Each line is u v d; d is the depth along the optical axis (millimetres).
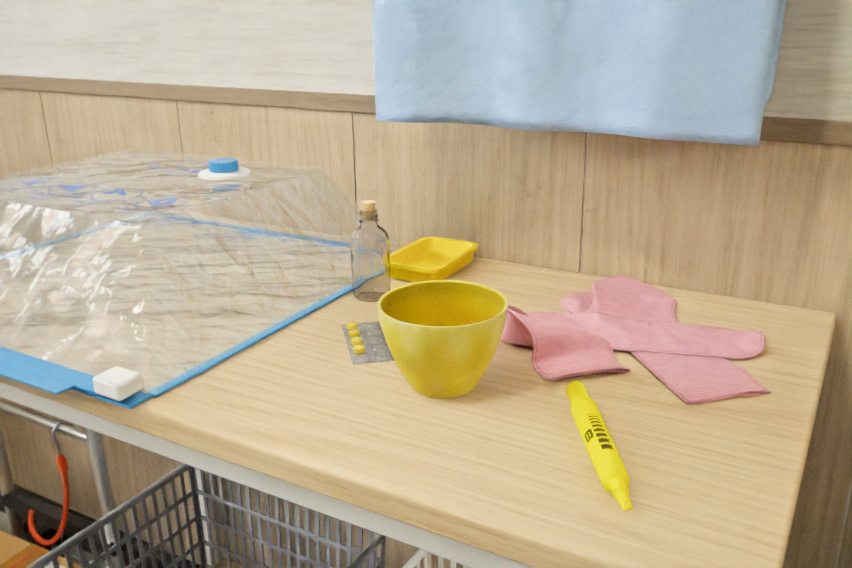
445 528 489
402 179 973
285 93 1016
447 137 925
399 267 856
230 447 568
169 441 639
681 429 569
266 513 1179
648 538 456
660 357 675
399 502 502
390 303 639
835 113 723
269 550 1198
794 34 720
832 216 748
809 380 637
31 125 1296
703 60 665
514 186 901
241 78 1052
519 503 489
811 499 841
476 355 589
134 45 1130
